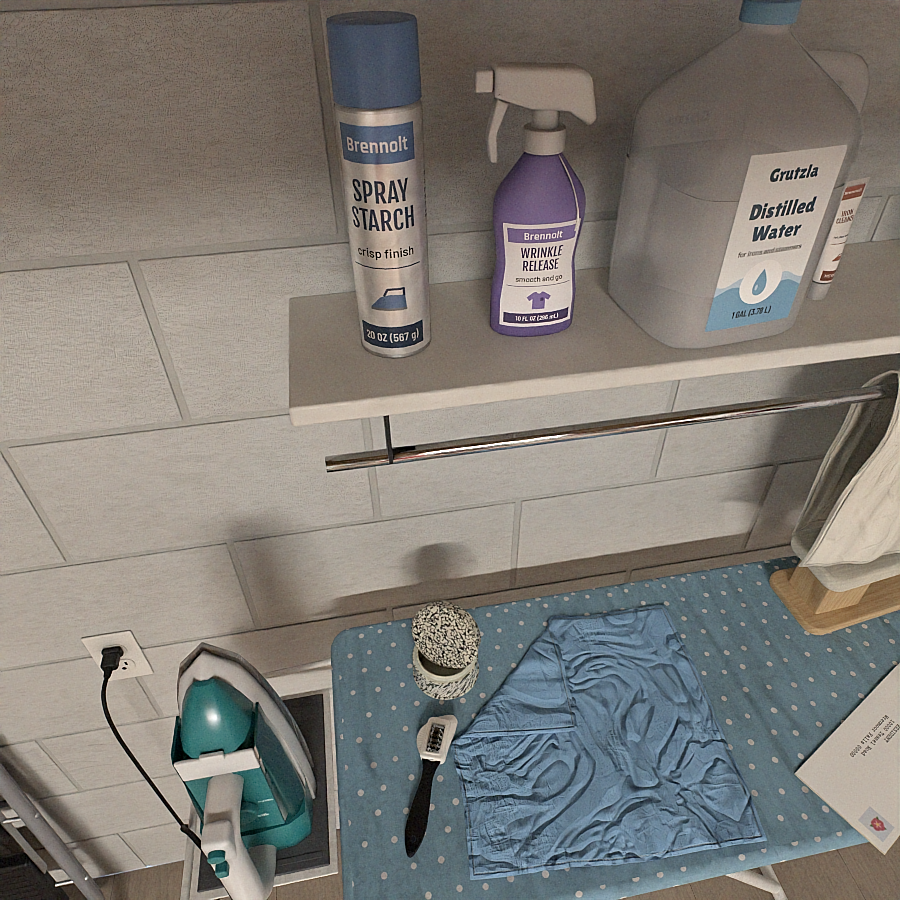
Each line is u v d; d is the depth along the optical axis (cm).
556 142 51.7
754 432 95.3
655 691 84.2
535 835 71.6
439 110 60.3
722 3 59.0
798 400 67.2
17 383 69.7
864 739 79.2
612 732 80.2
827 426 97.4
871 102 67.3
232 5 52.6
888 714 81.5
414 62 46.2
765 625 91.7
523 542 101.5
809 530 90.7
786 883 146.2
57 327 66.6
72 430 74.5
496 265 59.2
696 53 61.2
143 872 149.5
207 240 63.9
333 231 65.6
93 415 73.8
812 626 89.9
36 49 52.1
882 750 78.1
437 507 93.2
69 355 68.8
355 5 54.1
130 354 69.9
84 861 142.6
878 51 64.2
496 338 62.1
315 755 80.3
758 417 93.5
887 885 145.7
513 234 55.8
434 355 60.0
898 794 74.4
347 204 52.5
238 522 88.0
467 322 64.5
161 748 119.7
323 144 60.3
